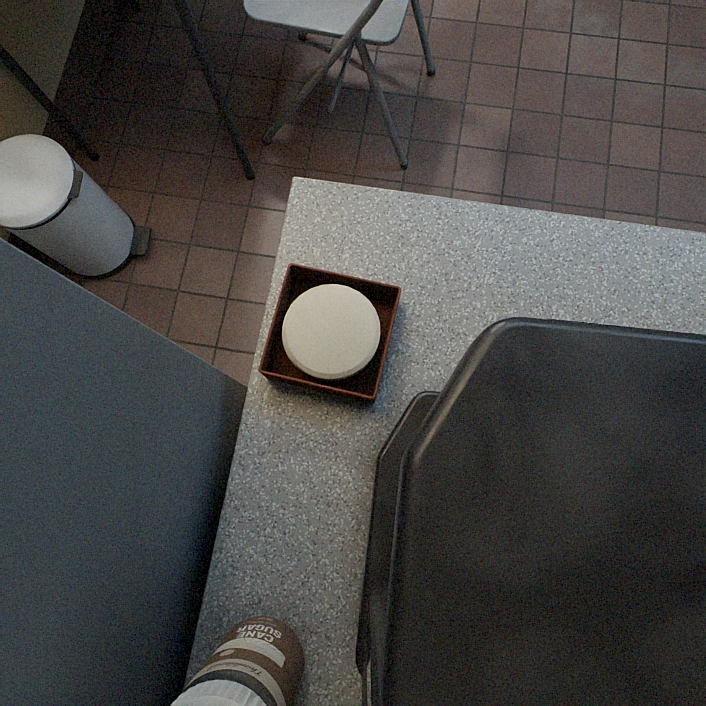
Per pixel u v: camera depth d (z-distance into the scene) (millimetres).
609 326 196
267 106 1623
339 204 557
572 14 1646
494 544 180
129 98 1649
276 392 518
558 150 1553
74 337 258
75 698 320
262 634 420
